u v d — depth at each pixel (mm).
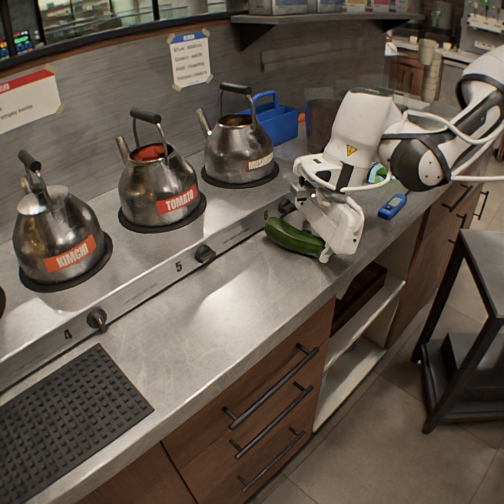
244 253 774
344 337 1096
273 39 1182
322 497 1154
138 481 558
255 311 650
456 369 1256
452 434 1286
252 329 619
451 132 541
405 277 1263
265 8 956
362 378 1407
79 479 419
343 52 1454
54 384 530
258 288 694
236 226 760
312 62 1350
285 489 1187
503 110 549
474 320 1731
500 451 1192
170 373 555
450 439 1271
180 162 727
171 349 591
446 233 1401
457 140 547
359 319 1147
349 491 1163
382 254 1292
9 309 575
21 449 440
